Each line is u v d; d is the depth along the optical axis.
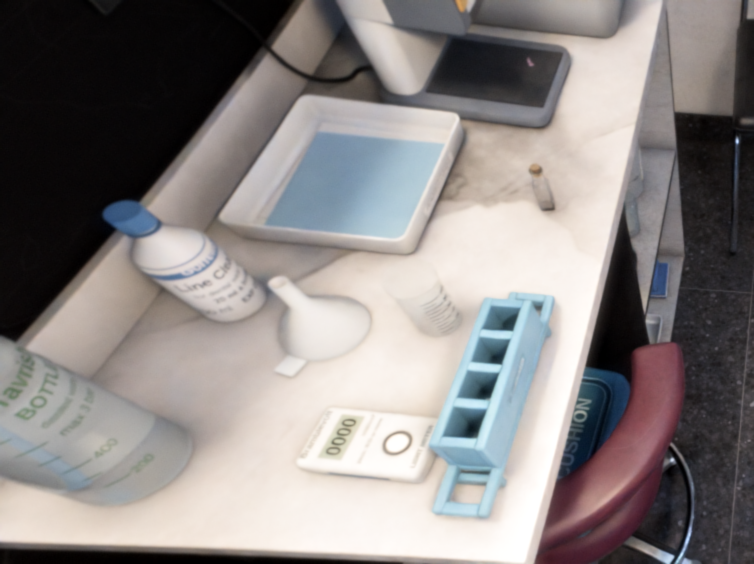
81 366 0.674
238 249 0.775
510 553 0.593
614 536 0.958
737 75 1.643
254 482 0.628
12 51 0.626
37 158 0.643
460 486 0.626
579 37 1.012
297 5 0.918
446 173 0.837
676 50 1.977
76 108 0.672
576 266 0.775
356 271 0.763
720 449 1.619
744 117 1.551
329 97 0.870
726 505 1.541
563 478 0.728
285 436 0.653
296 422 0.661
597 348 1.313
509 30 1.014
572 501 0.707
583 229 0.807
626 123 0.914
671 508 1.536
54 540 0.602
